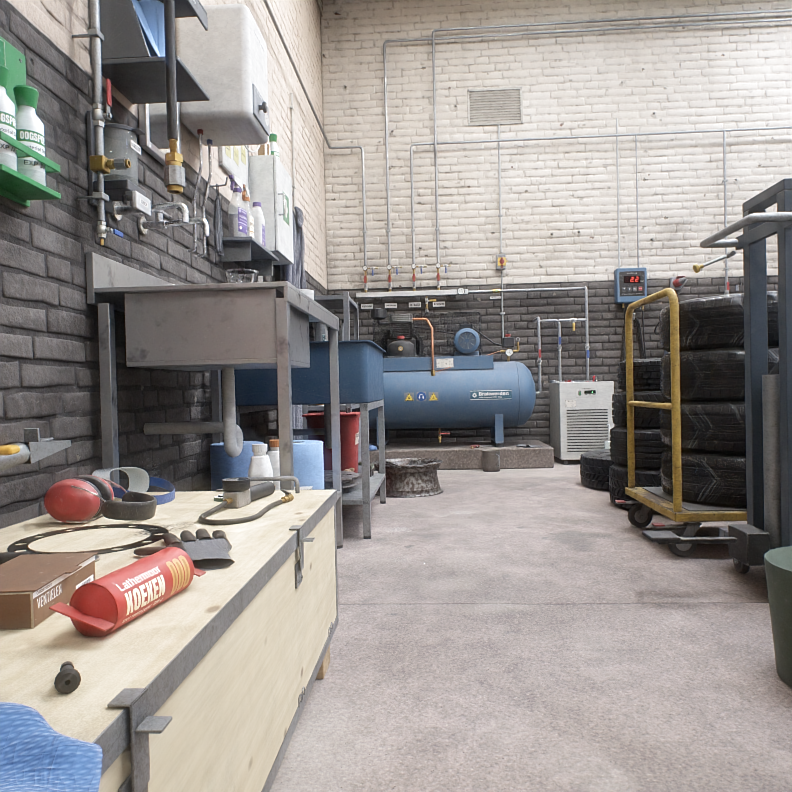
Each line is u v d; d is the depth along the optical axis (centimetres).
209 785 69.5
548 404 555.9
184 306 173.7
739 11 541.4
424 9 556.3
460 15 555.1
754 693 130.2
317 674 140.9
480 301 558.0
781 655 133.7
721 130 536.8
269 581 95.9
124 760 51.1
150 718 52.5
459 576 215.2
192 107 232.6
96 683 55.3
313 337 497.5
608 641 158.2
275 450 197.3
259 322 172.6
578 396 502.8
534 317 555.2
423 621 174.6
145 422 205.5
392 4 558.1
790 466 176.5
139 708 51.7
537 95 552.1
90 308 174.3
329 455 364.6
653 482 305.1
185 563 78.8
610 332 551.8
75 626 66.4
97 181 167.4
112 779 49.2
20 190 139.1
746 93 542.0
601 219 550.7
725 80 542.7
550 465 487.1
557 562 229.3
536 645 156.7
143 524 121.2
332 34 561.5
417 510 332.5
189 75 183.6
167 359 174.2
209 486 262.4
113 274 182.3
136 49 175.6
